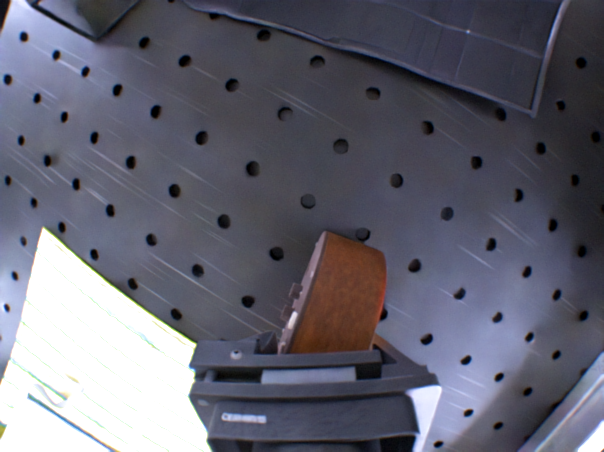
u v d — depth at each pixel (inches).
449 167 10.40
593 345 10.85
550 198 10.24
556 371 11.11
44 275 11.96
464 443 11.82
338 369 5.33
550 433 10.91
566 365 11.04
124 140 10.99
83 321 12.08
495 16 8.37
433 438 11.84
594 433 9.73
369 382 4.88
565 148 9.94
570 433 10.30
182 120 10.76
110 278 11.75
